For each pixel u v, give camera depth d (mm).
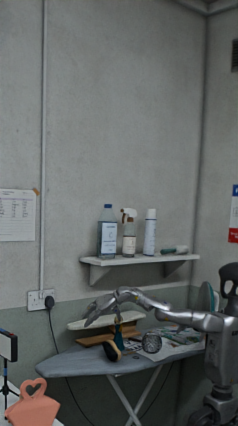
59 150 1842
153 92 2054
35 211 1842
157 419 2644
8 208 1769
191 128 2252
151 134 2106
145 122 2068
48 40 1693
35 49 1673
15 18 1597
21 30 1622
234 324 1616
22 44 1638
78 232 1995
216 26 2103
